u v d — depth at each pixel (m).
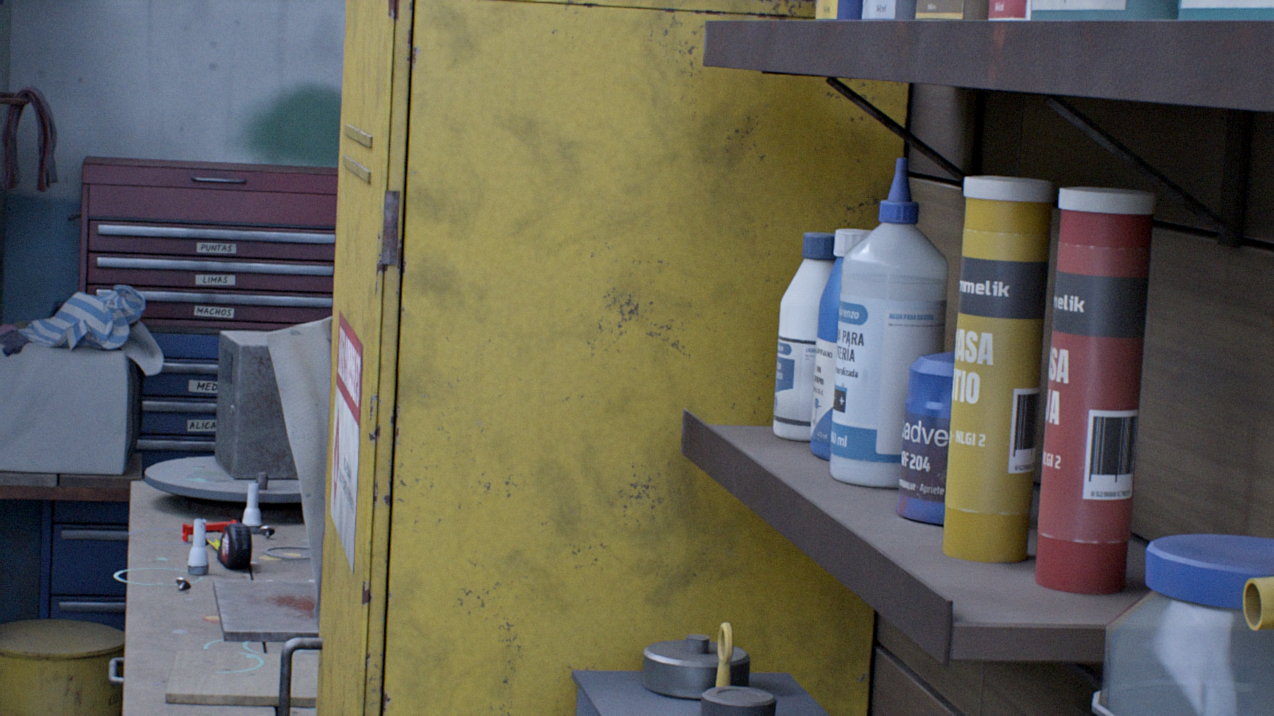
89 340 5.103
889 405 1.924
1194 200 1.623
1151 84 1.208
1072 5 1.451
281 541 3.832
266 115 6.312
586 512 2.324
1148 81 1.212
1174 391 1.722
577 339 2.305
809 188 2.323
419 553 2.304
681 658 2.113
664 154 2.299
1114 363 1.570
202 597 3.429
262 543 3.809
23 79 6.210
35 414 5.088
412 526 2.300
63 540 5.873
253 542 3.813
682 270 2.313
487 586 2.317
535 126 2.277
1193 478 1.686
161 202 5.940
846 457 1.941
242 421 4.016
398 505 2.296
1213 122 1.674
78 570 5.886
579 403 2.312
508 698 2.332
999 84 1.423
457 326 2.286
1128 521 1.593
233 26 6.275
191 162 6.148
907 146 2.342
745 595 2.357
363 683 2.311
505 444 2.305
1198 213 1.624
